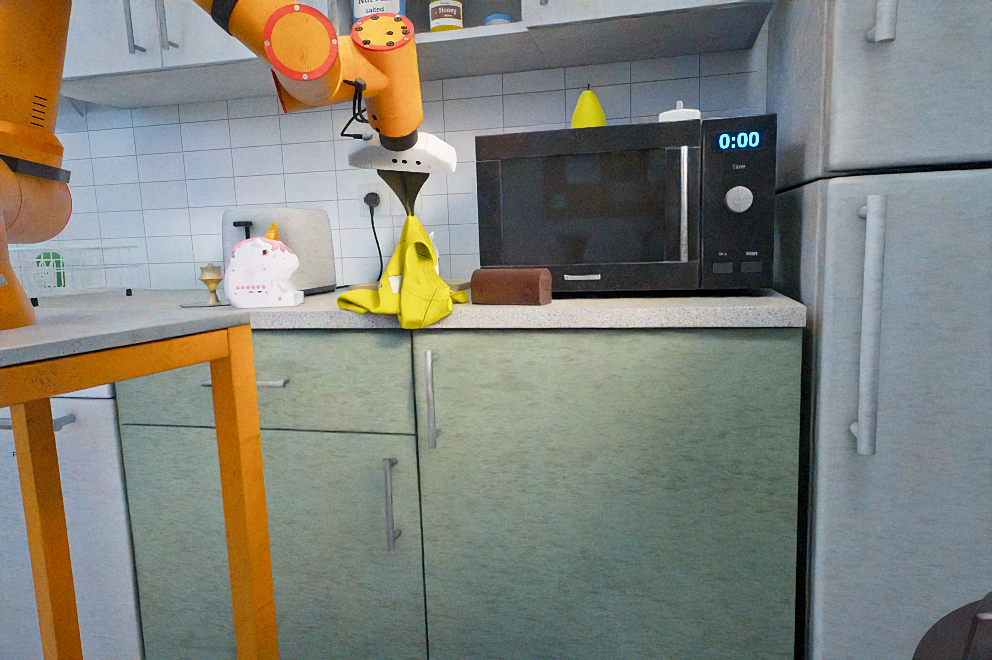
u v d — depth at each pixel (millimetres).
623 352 1016
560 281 1149
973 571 930
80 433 1305
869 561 960
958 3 839
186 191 1827
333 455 1164
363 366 1125
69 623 1054
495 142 1141
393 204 1682
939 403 909
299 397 1163
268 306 1208
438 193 1657
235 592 860
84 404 1293
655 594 1060
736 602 1030
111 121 1852
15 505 1371
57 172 857
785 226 1216
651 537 1048
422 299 1043
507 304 1092
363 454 1149
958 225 873
